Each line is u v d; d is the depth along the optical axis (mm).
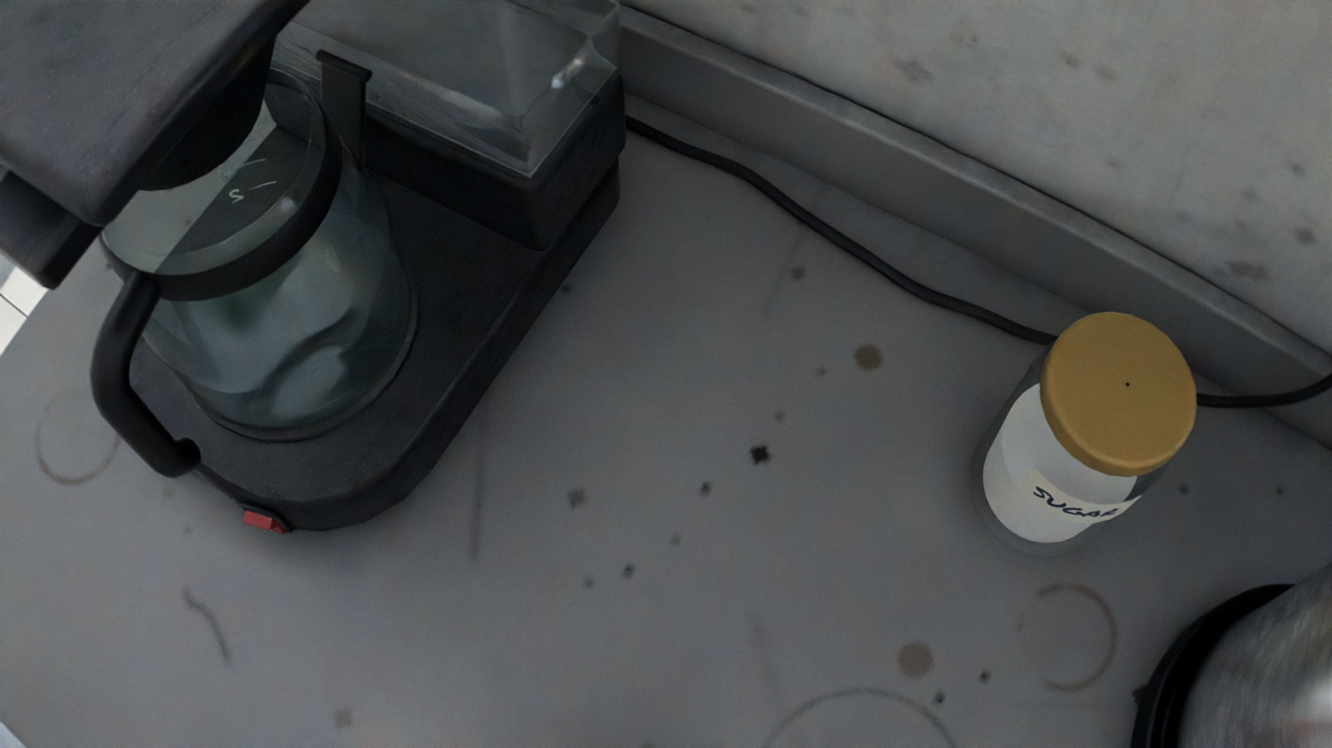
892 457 549
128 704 487
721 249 604
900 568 523
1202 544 523
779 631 510
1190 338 549
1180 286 525
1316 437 543
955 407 561
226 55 269
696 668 502
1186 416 425
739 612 514
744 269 598
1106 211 538
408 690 496
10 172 289
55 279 283
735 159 632
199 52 265
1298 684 356
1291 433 551
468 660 504
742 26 577
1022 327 575
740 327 583
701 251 604
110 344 380
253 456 505
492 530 533
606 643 508
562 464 549
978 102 528
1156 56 437
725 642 508
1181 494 536
